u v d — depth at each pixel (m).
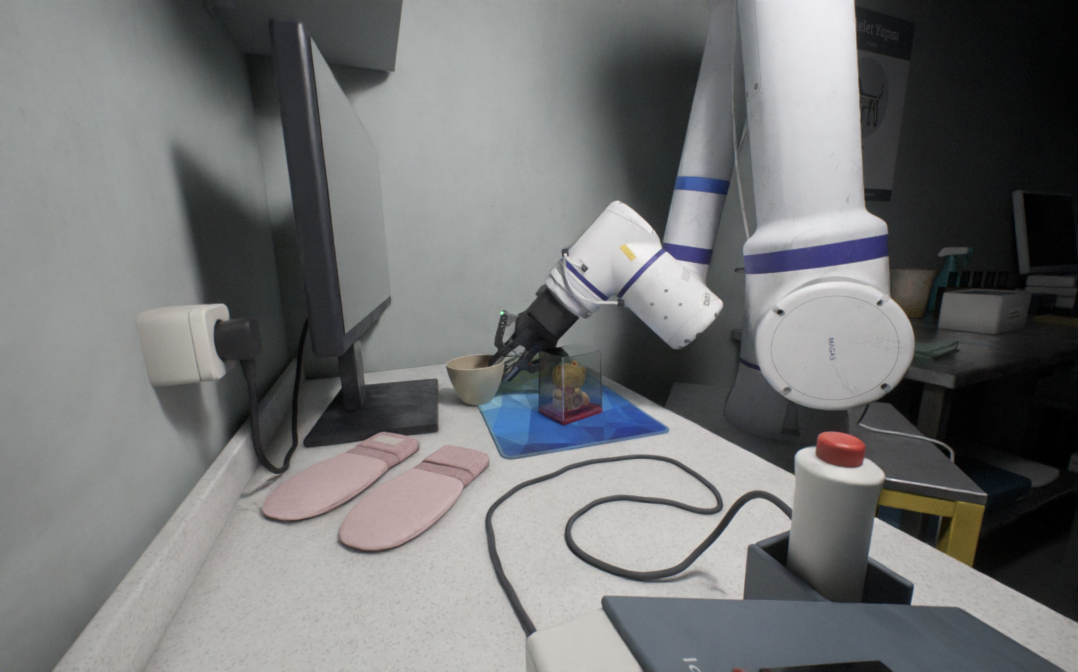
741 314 1.345
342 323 0.441
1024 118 1.741
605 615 0.139
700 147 0.658
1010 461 1.380
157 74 0.420
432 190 0.932
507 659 0.264
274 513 0.407
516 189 1.002
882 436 0.701
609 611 0.138
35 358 0.238
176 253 0.422
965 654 0.192
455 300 0.995
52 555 0.237
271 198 0.824
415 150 0.905
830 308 0.478
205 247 0.497
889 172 1.486
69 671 0.212
